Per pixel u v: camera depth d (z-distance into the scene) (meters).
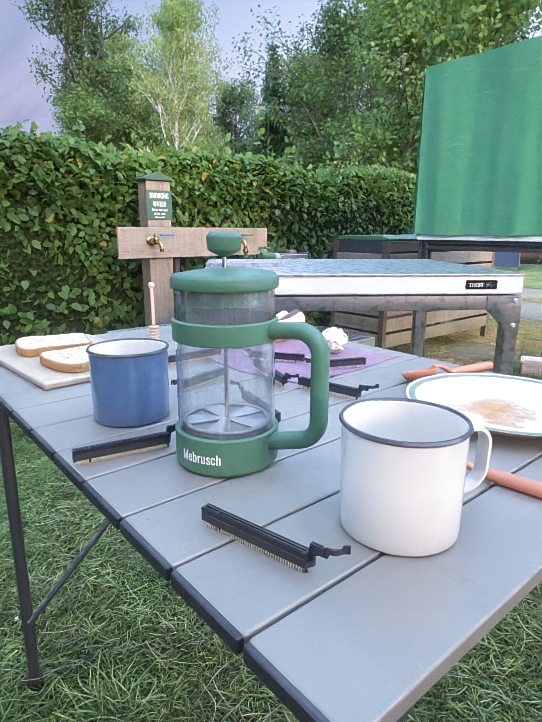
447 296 1.420
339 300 1.401
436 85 2.243
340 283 1.387
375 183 4.221
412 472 0.316
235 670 1.083
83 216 2.748
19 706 1.000
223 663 1.094
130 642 1.156
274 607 0.288
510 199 2.064
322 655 0.255
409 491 0.319
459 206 2.247
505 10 4.912
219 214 3.366
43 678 1.044
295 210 3.731
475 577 0.313
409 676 0.244
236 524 0.345
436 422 0.381
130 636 1.168
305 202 3.656
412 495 0.319
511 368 1.484
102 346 0.590
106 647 1.142
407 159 12.351
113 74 28.837
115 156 2.837
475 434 0.533
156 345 0.602
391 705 0.229
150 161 2.951
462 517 0.379
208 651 1.132
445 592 0.300
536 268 12.141
